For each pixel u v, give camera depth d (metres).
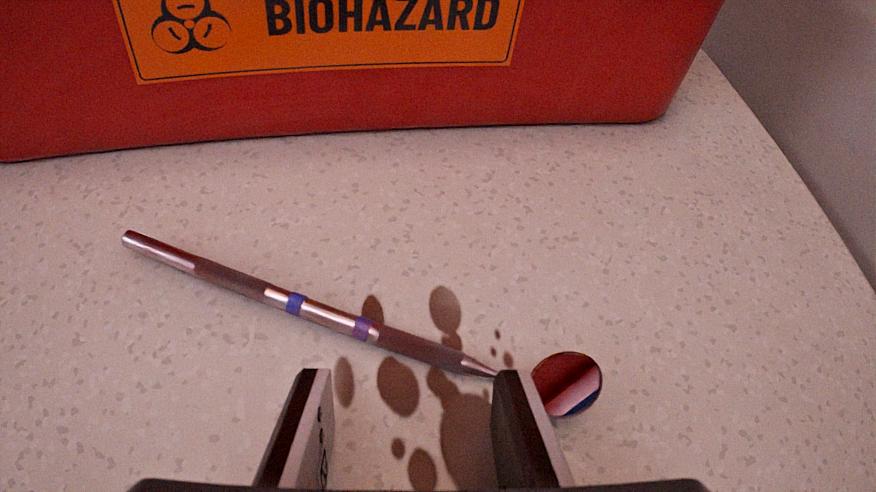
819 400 0.186
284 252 0.205
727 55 0.415
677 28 0.226
